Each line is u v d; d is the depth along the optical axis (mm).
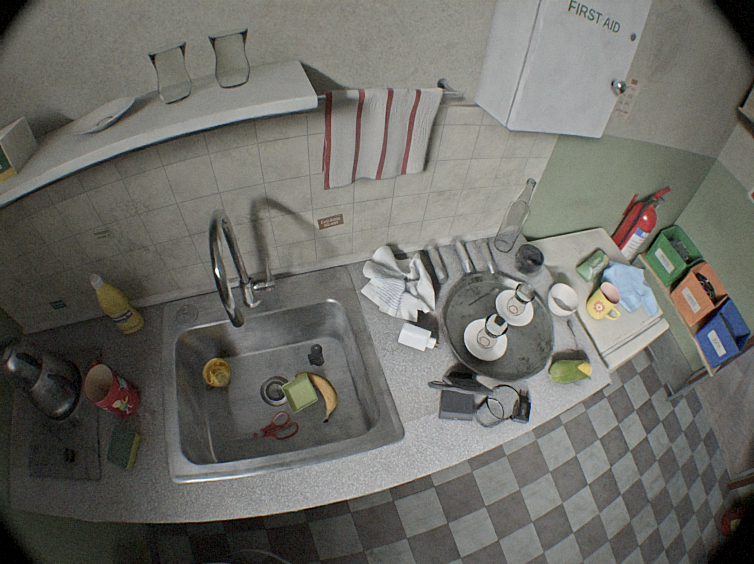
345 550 1124
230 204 680
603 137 837
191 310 798
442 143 720
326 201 764
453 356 784
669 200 1359
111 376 604
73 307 714
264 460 603
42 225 492
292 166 659
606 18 375
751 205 998
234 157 595
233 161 601
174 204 623
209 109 354
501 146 770
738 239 1145
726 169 1125
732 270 1223
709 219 1355
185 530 1073
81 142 325
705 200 1355
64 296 670
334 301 859
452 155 757
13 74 246
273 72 440
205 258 775
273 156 625
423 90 539
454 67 574
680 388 1602
